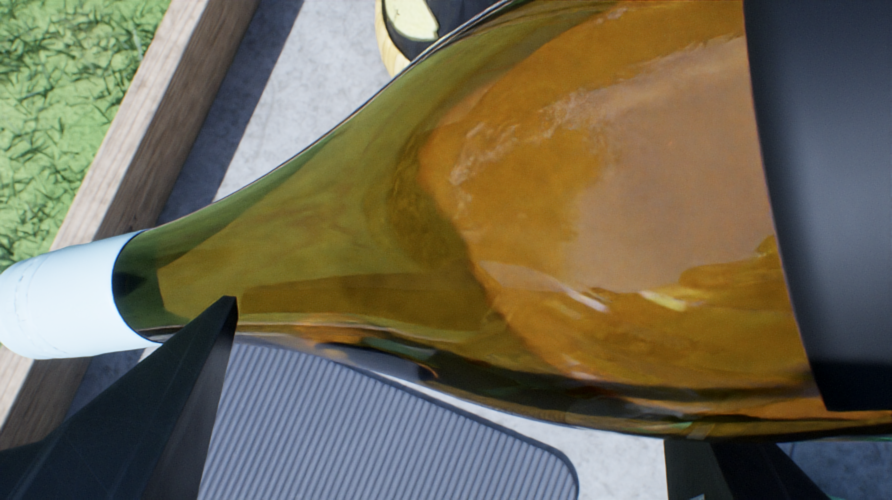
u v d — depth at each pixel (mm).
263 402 498
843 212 71
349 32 549
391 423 494
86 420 111
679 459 135
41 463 103
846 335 76
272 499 487
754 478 117
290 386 499
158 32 475
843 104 70
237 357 503
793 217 74
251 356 503
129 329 179
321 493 487
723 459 120
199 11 477
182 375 123
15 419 444
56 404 484
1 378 438
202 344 130
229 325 141
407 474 488
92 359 509
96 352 200
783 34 74
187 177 531
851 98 70
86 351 199
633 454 493
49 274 194
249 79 543
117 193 459
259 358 503
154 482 105
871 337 75
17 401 439
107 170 459
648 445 494
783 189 74
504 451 490
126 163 460
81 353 202
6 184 1801
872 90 69
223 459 492
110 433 110
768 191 74
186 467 122
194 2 478
